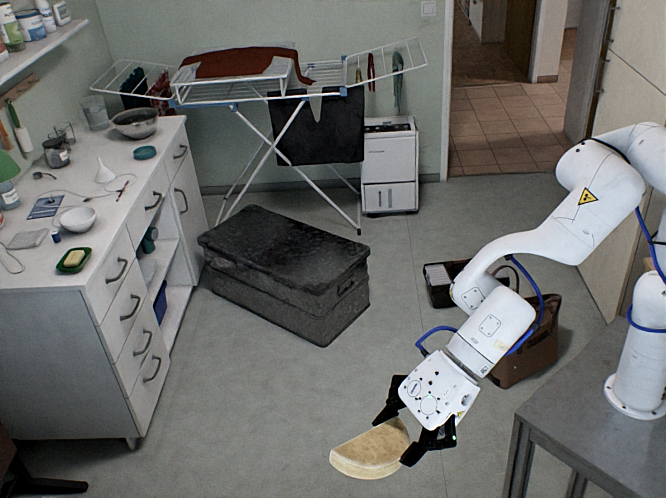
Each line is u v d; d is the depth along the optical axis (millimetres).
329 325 2734
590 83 3588
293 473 2227
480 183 3908
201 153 3924
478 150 4306
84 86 3209
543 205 3620
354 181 3987
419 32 3426
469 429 2322
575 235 888
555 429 1196
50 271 1948
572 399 1254
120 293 2166
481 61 5916
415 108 3689
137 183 2424
